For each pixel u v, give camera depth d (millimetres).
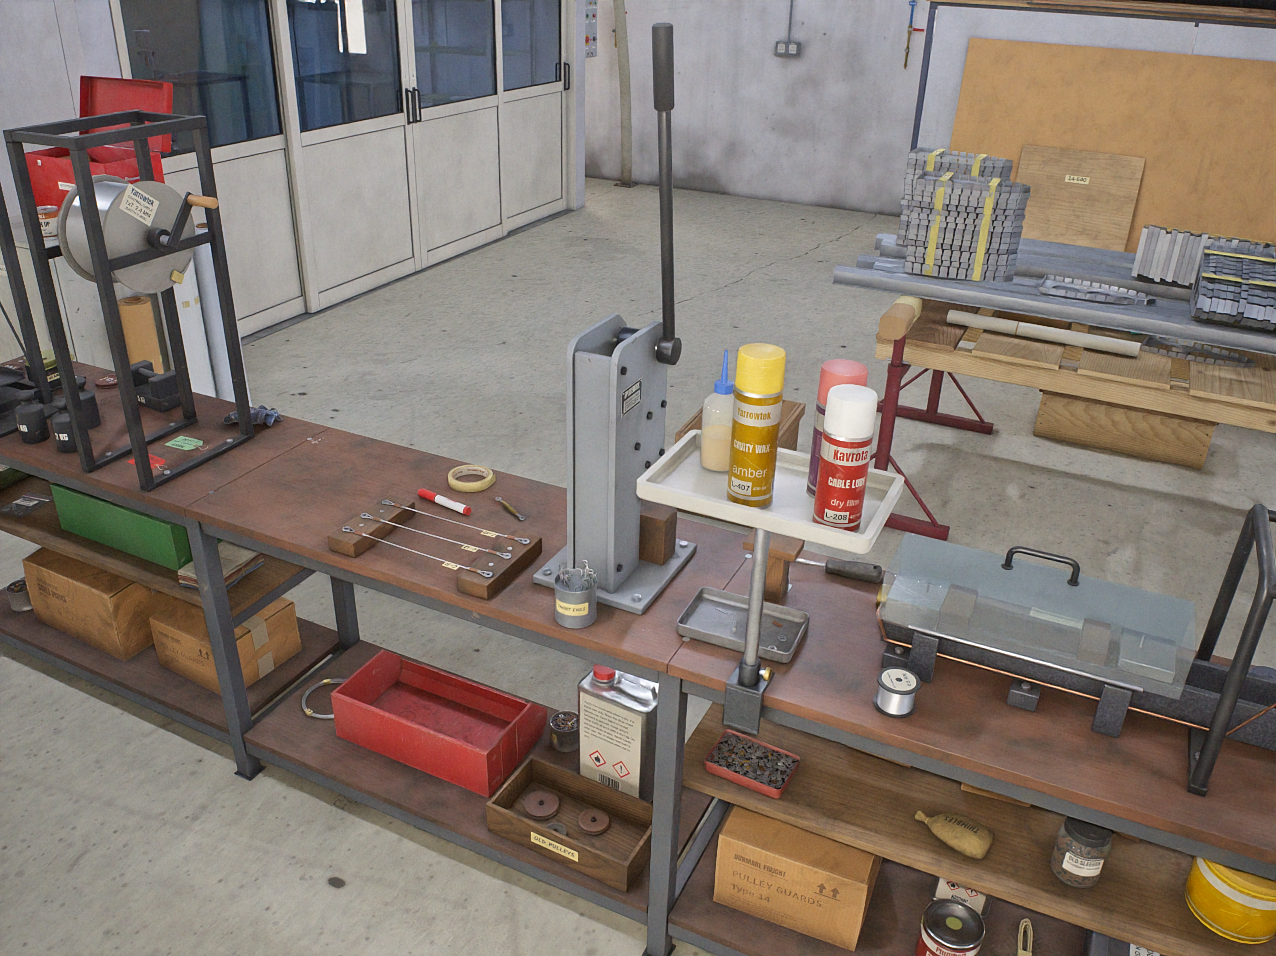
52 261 3412
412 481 2201
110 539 2456
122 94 3816
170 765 2448
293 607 2585
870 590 1868
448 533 2012
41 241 1977
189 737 2537
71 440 2273
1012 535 3533
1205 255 3033
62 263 3446
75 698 2652
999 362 3307
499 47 6386
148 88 3755
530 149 7083
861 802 1785
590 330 1680
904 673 1576
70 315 3519
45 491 2707
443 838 2170
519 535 1949
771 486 1432
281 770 2446
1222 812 1389
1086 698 1556
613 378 1623
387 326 5294
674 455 1543
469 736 2371
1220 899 1519
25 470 2320
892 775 1846
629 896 1983
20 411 2284
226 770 2440
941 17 5538
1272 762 1479
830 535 1347
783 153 8002
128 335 3645
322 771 2267
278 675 2554
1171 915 1576
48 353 2613
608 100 8463
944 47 5584
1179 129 5162
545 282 6044
